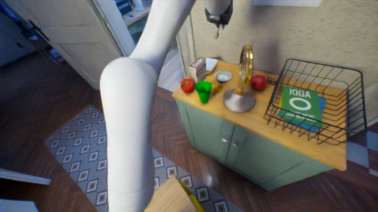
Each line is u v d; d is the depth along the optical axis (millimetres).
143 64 225
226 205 1160
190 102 768
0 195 1494
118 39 1563
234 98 680
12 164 1708
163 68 2498
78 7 1297
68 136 1842
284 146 591
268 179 968
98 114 2014
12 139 1955
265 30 699
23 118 2191
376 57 562
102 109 2073
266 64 822
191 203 612
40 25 1550
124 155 239
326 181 1177
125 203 254
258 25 700
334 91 683
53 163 1635
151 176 281
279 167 760
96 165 1536
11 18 3043
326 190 1142
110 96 216
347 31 553
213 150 1180
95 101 2207
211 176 1314
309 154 530
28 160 1710
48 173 1568
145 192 270
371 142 1314
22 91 2666
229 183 1258
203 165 1386
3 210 1066
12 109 2368
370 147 1290
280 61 766
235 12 716
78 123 1959
